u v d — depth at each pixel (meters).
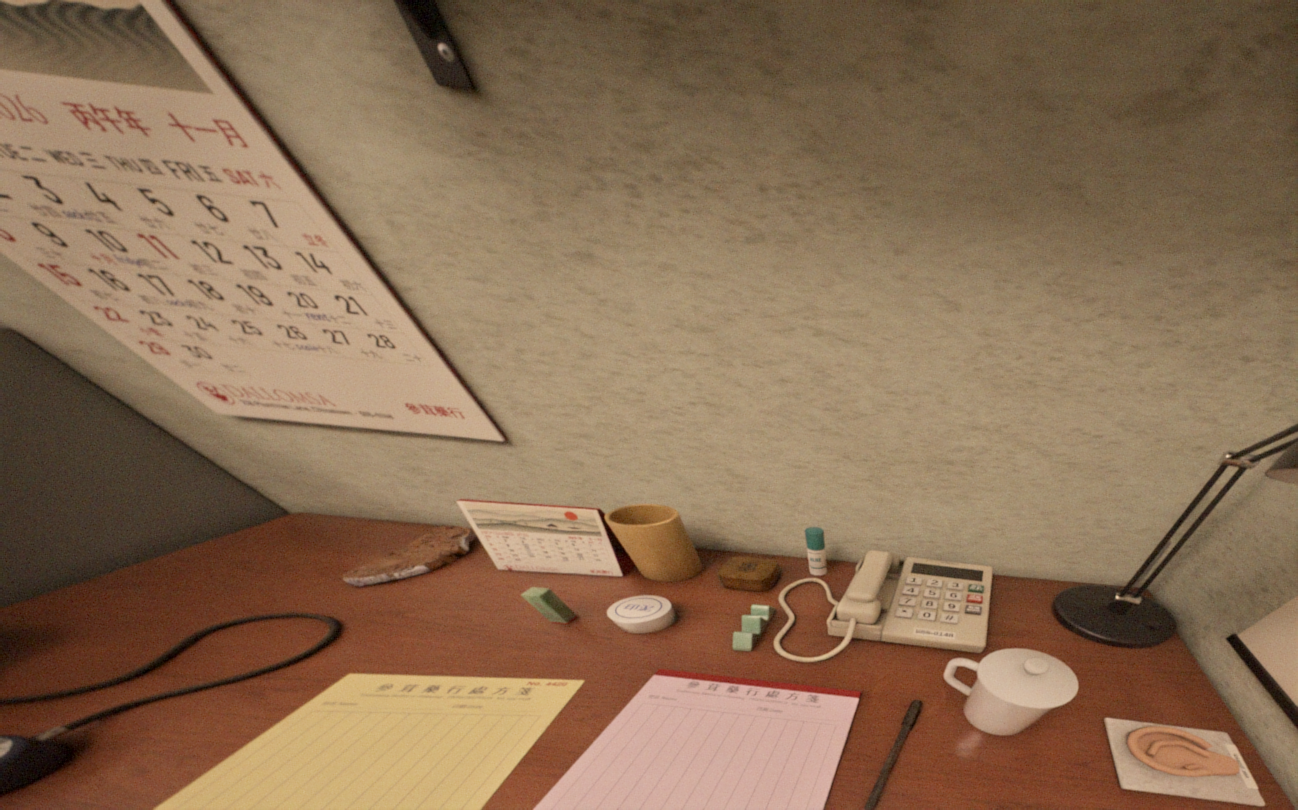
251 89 0.286
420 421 0.486
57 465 0.463
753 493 0.558
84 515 0.483
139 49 0.269
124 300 0.394
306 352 0.426
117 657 0.400
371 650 0.434
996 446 0.480
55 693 0.358
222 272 0.371
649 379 0.438
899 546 0.629
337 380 0.449
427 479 0.570
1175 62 0.256
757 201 0.319
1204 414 0.436
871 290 0.362
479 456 0.533
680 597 0.548
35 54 0.273
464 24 0.259
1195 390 0.416
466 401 0.461
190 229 0.346
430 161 0.310
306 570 0.526
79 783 0.310
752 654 0.477
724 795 0.340
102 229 0.349
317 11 0.258
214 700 0.373
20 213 0.343
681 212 0.326
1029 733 0.422
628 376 0.436
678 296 0.374
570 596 0.530
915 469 0.513
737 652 0.477
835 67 0.264
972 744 0.406
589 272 0.362
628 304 0.381
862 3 0.245
